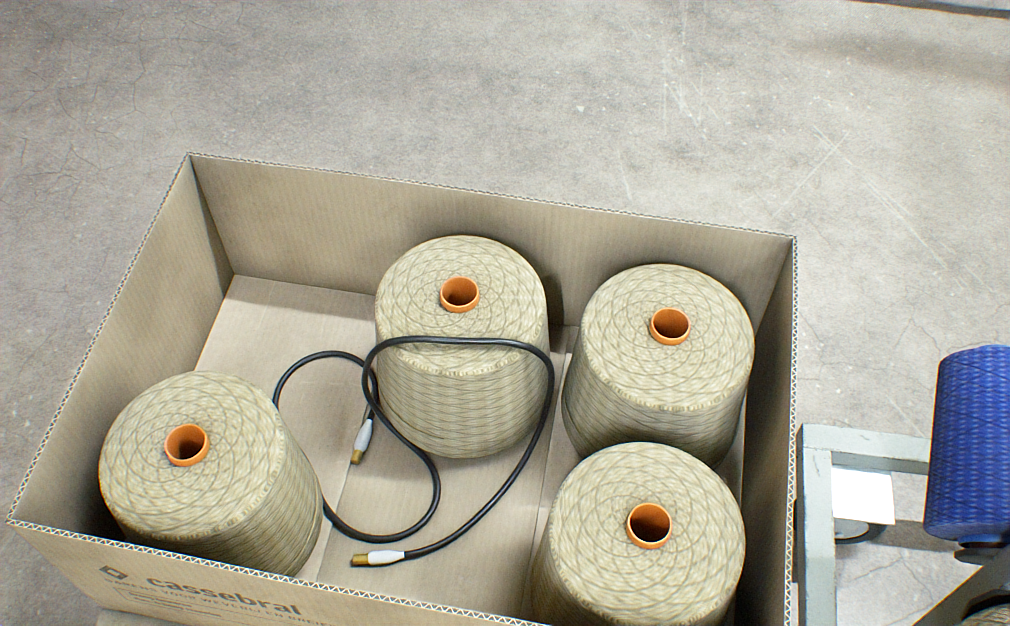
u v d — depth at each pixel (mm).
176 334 953
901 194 1614
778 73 1784
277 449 781
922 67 1797
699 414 812
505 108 1728
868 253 1542
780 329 859
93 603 1219
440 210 920
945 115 1724
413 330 844
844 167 1649
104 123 1713
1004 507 715
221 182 945
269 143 1681
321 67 1793
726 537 737
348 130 1698
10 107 1740
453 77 1775
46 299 1492
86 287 1505
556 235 918
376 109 1728
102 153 1671
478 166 1648
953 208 1597
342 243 993
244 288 1067
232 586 719
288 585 686
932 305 1484
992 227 1574
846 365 1422
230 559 781
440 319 848
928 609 1214
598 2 1900
